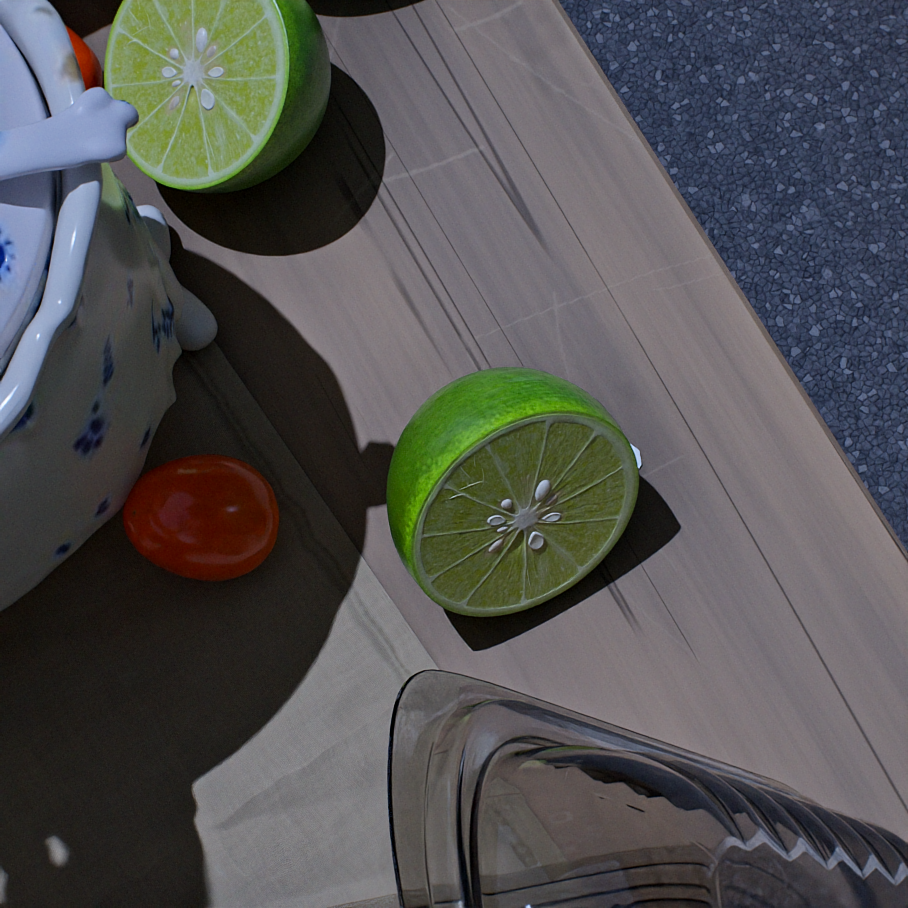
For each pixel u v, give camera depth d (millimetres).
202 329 611
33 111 502
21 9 507
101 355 524
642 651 584
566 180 629
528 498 559
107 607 599
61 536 550
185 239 633
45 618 599
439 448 545
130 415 553
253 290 626
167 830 578
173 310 587
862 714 574
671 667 582
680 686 580
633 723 578
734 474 597
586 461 560
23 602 601
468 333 617
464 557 562
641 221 623
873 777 568
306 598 595
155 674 592
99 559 603
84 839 579
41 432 510
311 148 639
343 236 629
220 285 627
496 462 548
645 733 577
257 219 633
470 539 559
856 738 572
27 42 506
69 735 589
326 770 580
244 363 619
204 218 634
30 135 486
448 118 638
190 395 617
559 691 582
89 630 597
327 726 583
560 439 552
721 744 574
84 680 593
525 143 634
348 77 645
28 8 506
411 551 553
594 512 571
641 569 591
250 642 593
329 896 569
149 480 570
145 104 615
